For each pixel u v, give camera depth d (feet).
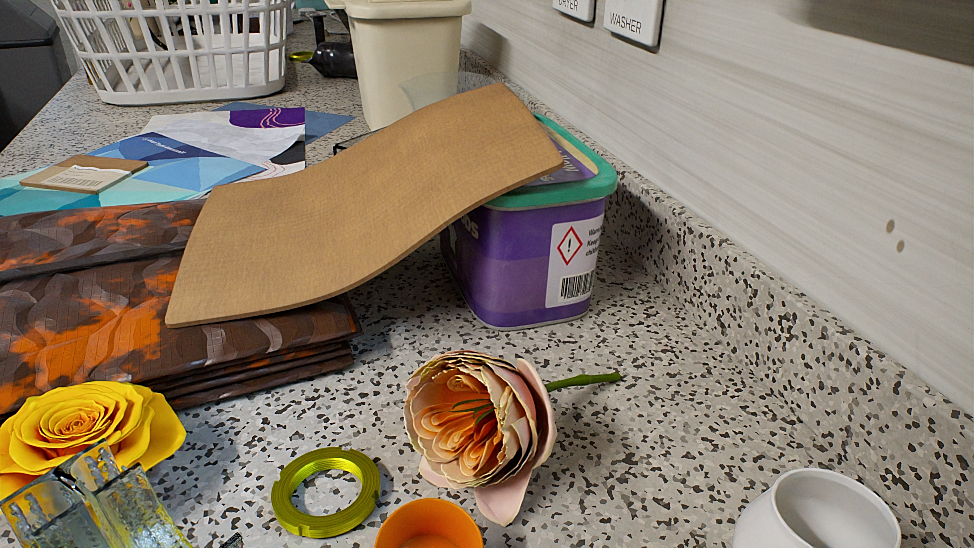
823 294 1.305
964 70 0.976
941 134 1.024
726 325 1.537
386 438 1.283
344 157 1.928
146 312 1.410
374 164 1.772
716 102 1.542
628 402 1.384
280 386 1.413
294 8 5.926
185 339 1.342
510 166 1.394
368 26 2.533
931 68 1.025
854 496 0.954
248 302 1.407
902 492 1.124
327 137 2.843
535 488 1.181
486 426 1.096
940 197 1.040
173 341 1.335
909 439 1.096
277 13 4.297
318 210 1.708
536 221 1.448
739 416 1.351
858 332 1.234
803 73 1.275
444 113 1.766
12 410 1.186
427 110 1.885
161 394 1.211
